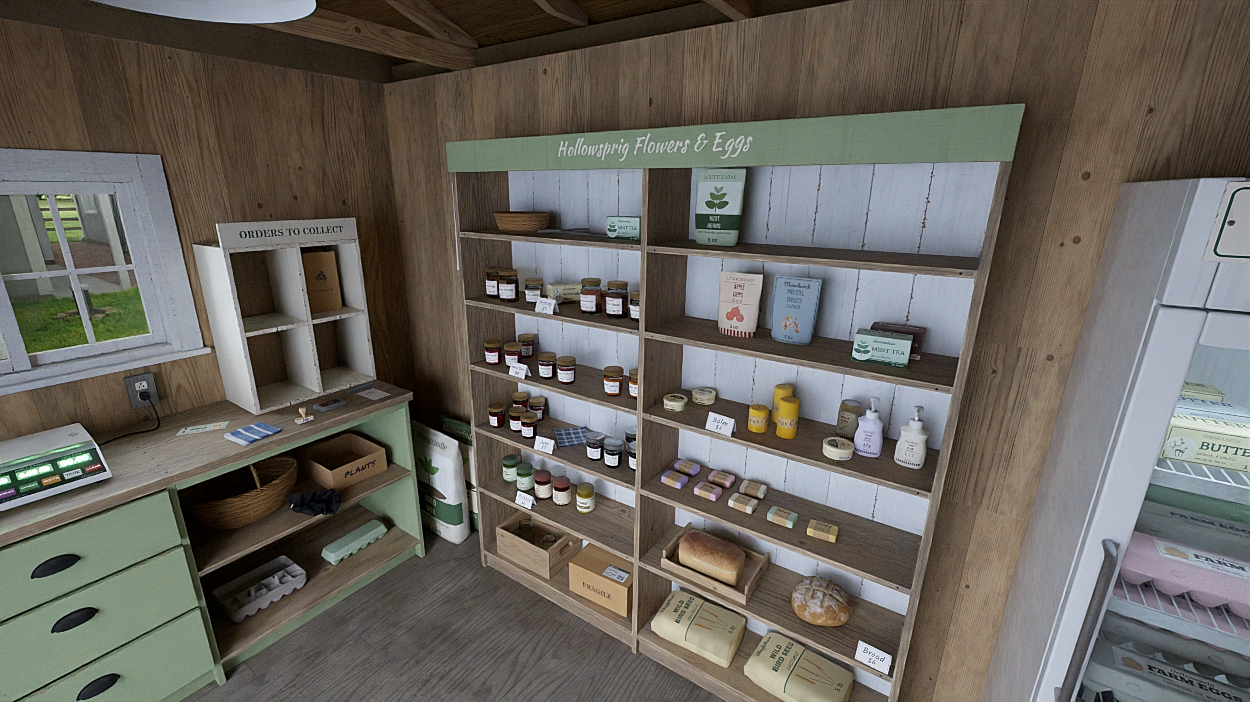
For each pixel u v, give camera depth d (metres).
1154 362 0.797
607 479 1.999
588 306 1.945
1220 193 0.720
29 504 1.560
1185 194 0.774
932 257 1.408
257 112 2.252
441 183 2.595
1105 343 1.044
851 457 1.520
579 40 2.038
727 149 1.427
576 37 2.042
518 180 2.285
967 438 1.542
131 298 8.840
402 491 2.640
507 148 1.877
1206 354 1.155
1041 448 1.444
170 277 2.096
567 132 2.097
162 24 1.958
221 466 1.839
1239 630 1.042
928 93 1.405
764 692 1.868
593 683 2.010
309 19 1.797
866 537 1.655
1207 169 1.154
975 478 1.554
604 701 1.940
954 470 1.581
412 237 2.828
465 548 2.758
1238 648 0.870
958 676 1.716
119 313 7.633
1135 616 0.939
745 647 2.051
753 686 1.890
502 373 2.207
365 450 2.639
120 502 1.627
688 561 1.917
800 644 2.015
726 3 1.485
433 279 2.809
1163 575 0.948
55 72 1.762
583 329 2.271
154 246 2.049
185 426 2.072
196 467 1.777
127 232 2.017
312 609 2.298
